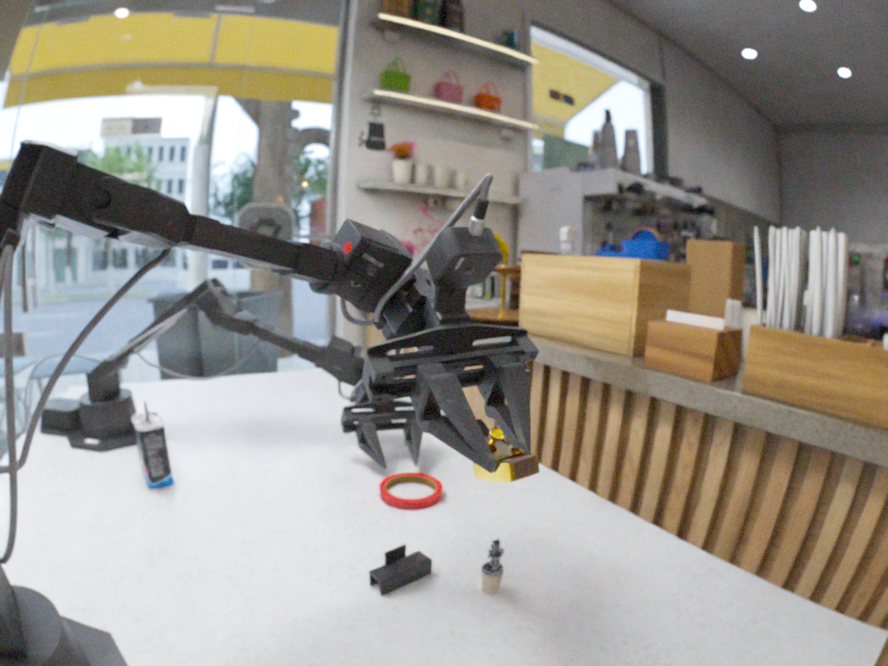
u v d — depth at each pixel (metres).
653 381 0.663
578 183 1.732
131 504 0.551
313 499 0.641
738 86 3.055
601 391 0.809
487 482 0.717
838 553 0.403
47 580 0.339
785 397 0.489
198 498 0.603
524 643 0.367
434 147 1.840
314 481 0.698
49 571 0.355
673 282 0.812
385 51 1.658
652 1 2.127
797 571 0.461
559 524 0.586
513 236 2.109
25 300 1.168
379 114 1.698
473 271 0.354
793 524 0.469
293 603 0.414
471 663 0.343
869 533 0.351
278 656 0.334
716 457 0.598
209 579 0.430
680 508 0.651
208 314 0.755
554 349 0.858
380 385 0.362
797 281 0.499
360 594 0.440
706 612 0.370
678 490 0.657
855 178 3.000
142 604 0.361
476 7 1.821
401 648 0.362
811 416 0.434
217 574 0.441
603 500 0.645
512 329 0.401
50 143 0.181
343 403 1.098
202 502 0.594
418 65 1.739
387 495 0.641
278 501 0.625
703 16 2.126
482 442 0.316
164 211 0.247
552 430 0.926
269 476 0.701
